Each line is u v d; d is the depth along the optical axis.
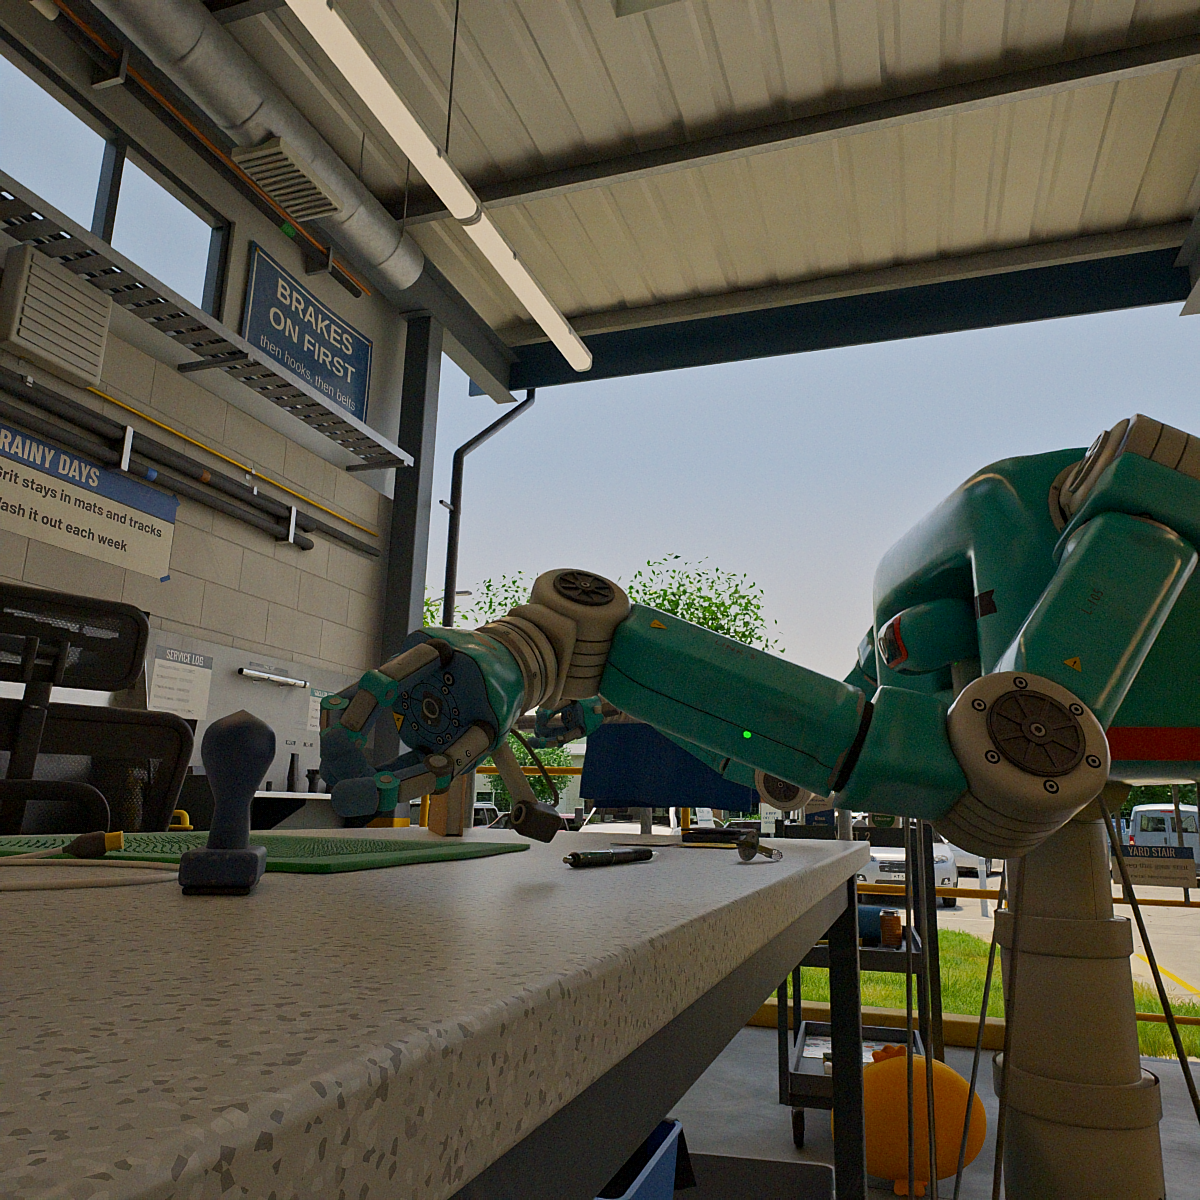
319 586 4.519
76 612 1.224
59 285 3.087
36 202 2.837
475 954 0.240
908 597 1.071
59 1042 0.145
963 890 3.935
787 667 0.587
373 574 4.976
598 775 1.754
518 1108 0.185
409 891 0.408
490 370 6.224
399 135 2.923
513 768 0.526
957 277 5.389
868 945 2.897
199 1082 0.126
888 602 1.107
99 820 1.215
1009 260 5.333
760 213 5.120
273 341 4.361
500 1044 0.179
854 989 1.281
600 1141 0.313
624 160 4.662
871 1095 2.275
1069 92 4.214
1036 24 3.839
